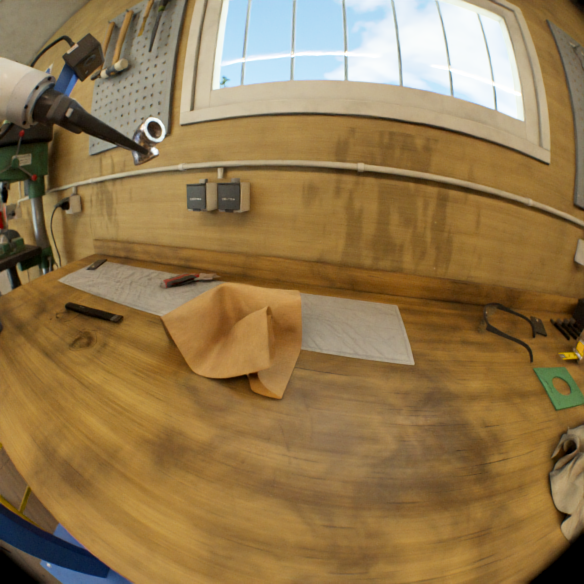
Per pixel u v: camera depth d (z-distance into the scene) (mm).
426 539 100
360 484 180
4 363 230
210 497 163
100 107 664
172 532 116
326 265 627
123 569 55
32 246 766
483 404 249
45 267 853
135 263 764
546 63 229
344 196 586
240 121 582
